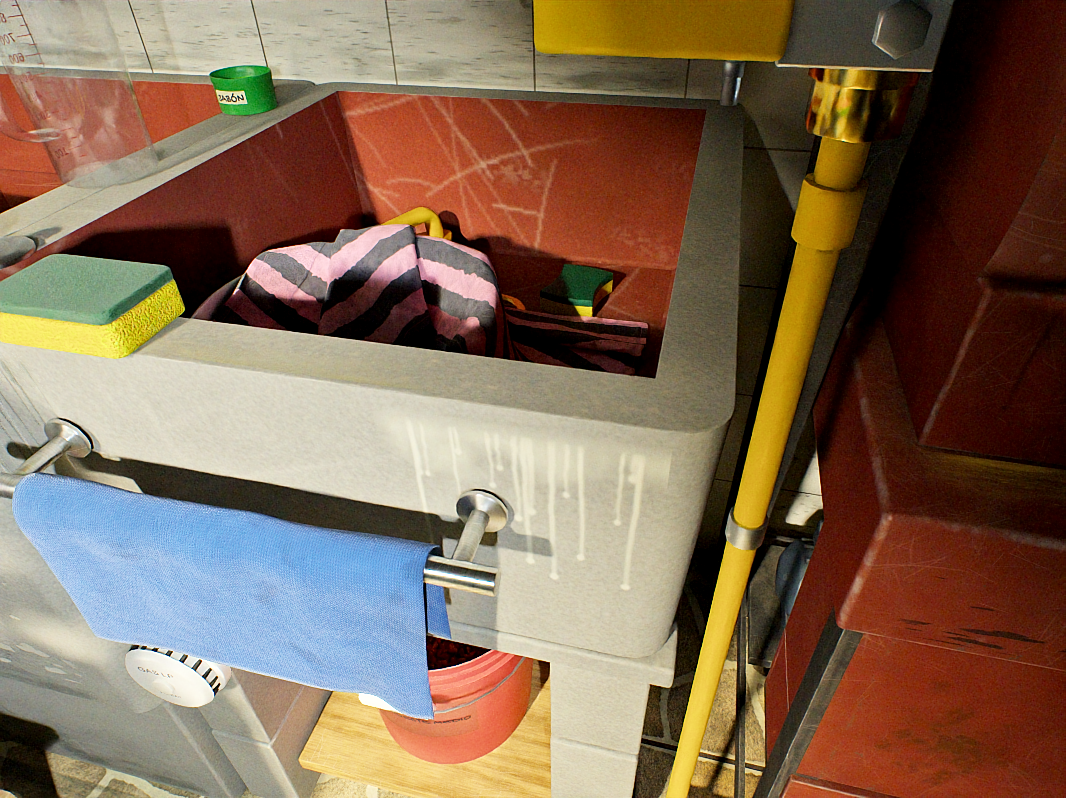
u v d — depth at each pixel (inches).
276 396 15.95
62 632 27.74
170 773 38.58
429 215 35.74
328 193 36.16
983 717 20.24
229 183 28.80
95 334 15.55
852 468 19.35
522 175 36.25
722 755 41.39
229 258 29.25
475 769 36.24
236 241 29.57
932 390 17.31
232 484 18.88
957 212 17.31
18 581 25.73
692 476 14.61
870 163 17.86
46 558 17.95
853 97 8.23
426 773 36.11
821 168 9.18
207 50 38.68
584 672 23.40
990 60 16.55
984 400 16.55
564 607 18.88
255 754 35.60
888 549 16.58
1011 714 19.85
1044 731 19.96
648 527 15.80
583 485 15.39
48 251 21.26
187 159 27.41
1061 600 16.24
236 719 33.54
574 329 31.59
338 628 16.60
